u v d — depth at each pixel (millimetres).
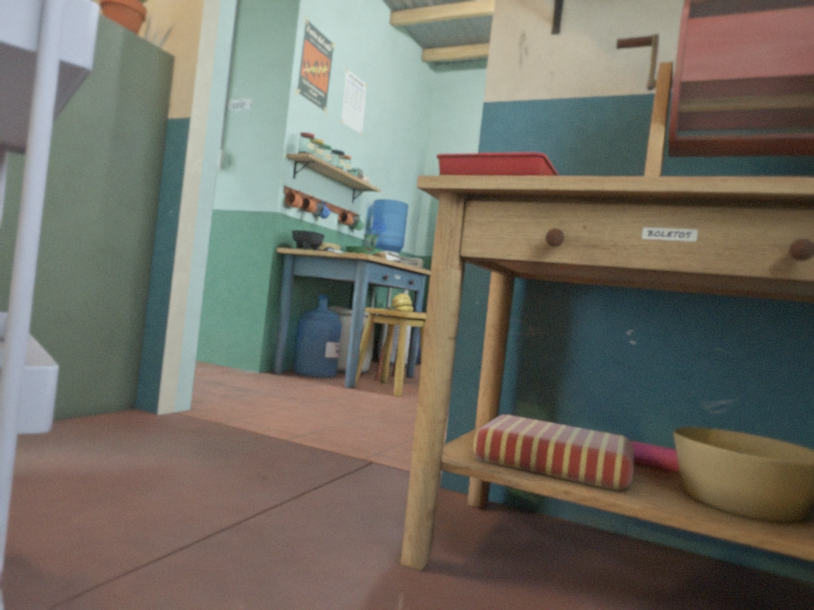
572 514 1397
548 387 1436
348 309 3613
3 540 489
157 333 2021
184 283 2054
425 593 967
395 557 1091
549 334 1442
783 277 830
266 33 3353
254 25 3395
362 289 3048
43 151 485
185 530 1106
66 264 1757
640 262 913
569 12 1461
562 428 1187
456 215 1043
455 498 1470
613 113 1402
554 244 944
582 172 1426
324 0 3466
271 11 3345
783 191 801
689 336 1308
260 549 1061
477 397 1513
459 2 3991
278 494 1356
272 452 1699
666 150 1347
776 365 1234
